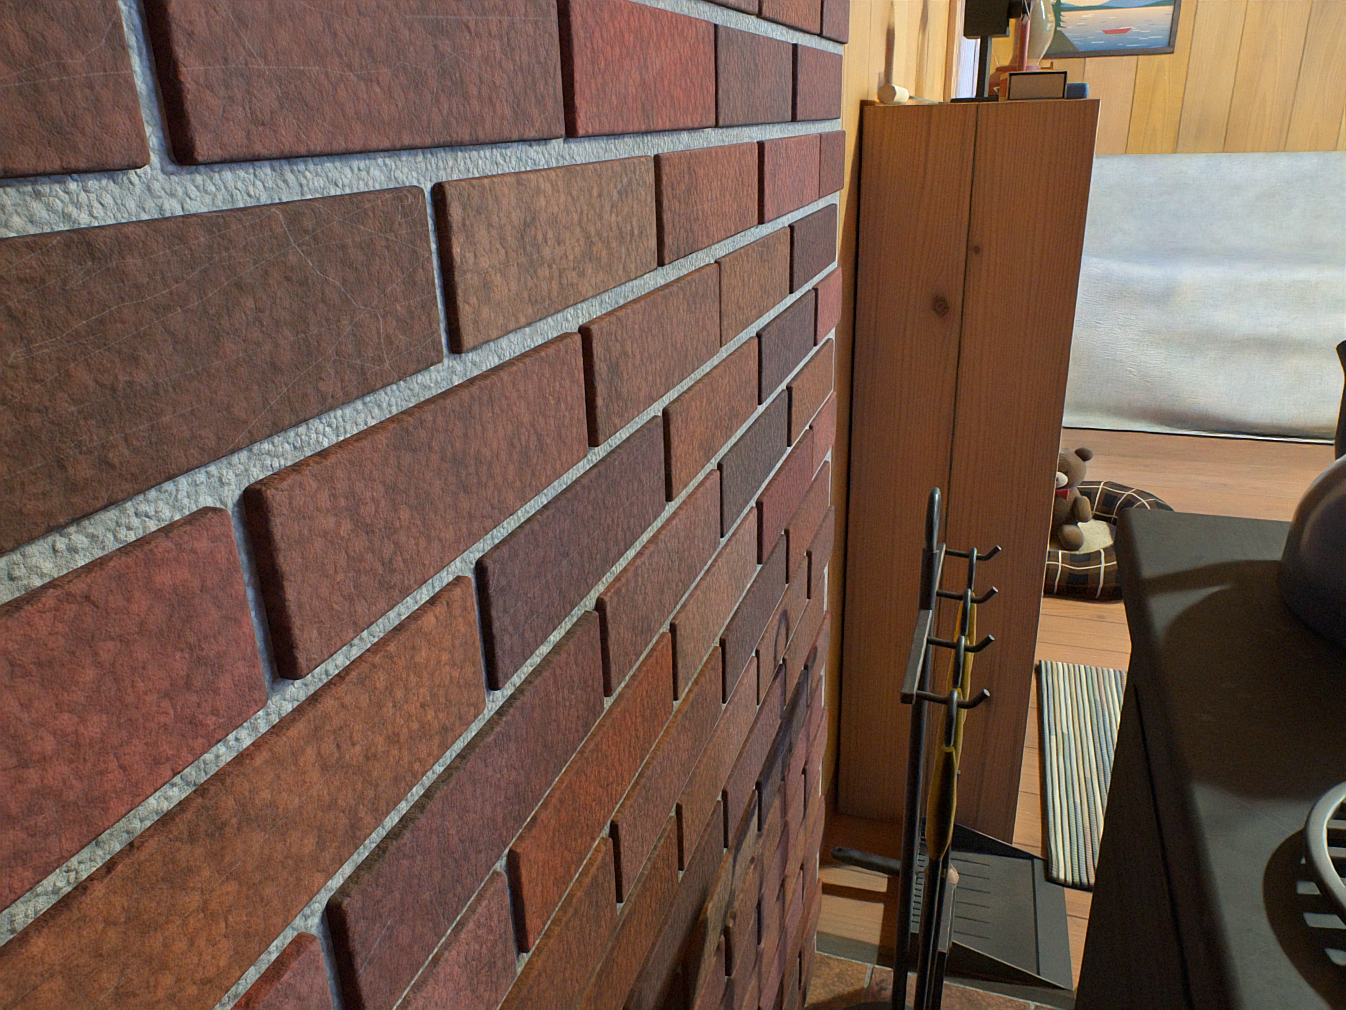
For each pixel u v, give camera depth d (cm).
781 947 106.3
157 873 22.9
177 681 22.9
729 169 61.9
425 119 30.3
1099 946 75.4
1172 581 63.9
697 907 71.1
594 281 43.7
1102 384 350.5
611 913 53.0
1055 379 129.4
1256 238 370.7
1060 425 131.2
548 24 37.3
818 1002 129.5
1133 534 71.1
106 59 19.8
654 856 60.5
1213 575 64.5
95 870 21.9
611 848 52.1
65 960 20.8
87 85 19.5
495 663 38.3
